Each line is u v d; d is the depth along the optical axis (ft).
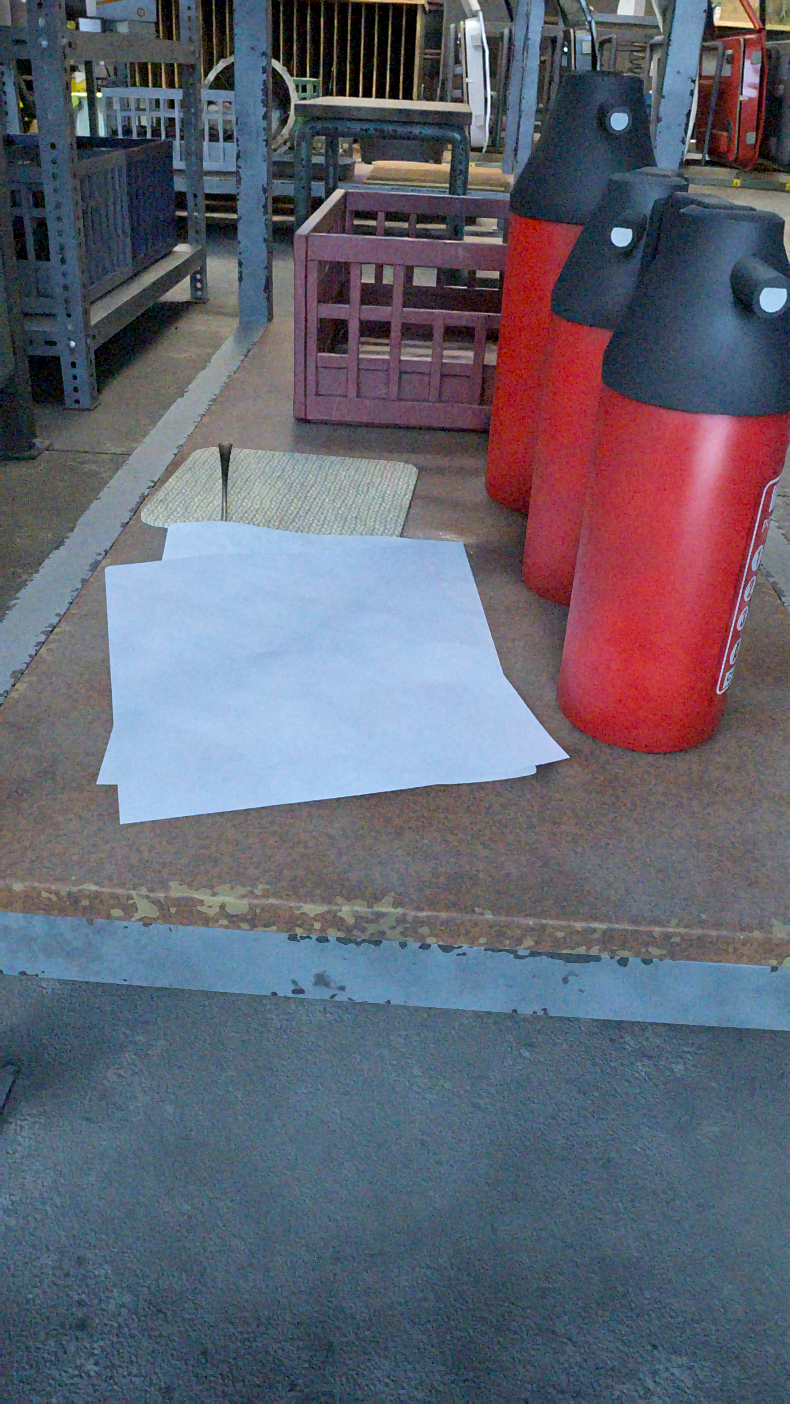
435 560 2.400
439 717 1.820
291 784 1.636
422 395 3.196
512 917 1.411
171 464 2.890
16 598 2.151
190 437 3.101
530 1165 1.777
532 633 2.121
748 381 1.425
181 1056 1.940
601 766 1.726
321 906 1.415
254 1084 1.894
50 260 5.507
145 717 1.777
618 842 1.558
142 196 6.624
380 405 3.191
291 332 4.354
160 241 7.037
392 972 1.479
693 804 1.647
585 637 1.719
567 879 1.481
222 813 1.574
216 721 1.776
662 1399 1.459
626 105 2.240
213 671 1.921
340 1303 1.560
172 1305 1.544
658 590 1.597
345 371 3.171
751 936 1.403
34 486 4.412
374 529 2.517
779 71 19.324
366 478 2.822
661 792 1.671
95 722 1.770
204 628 2.063
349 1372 1.475
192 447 3.023
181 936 1.465
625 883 1.479
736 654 1.722
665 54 3.928
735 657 1.722
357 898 1.428
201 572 2.277
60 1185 1.703
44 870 1.446
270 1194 1.709
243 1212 1.679
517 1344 1.519
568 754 1.752
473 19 18.475
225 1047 1.963
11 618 2.076
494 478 2.701
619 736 1.743
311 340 3.105
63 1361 1.467
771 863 1.531
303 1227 1.662
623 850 1.542
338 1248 1.635
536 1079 1.932
